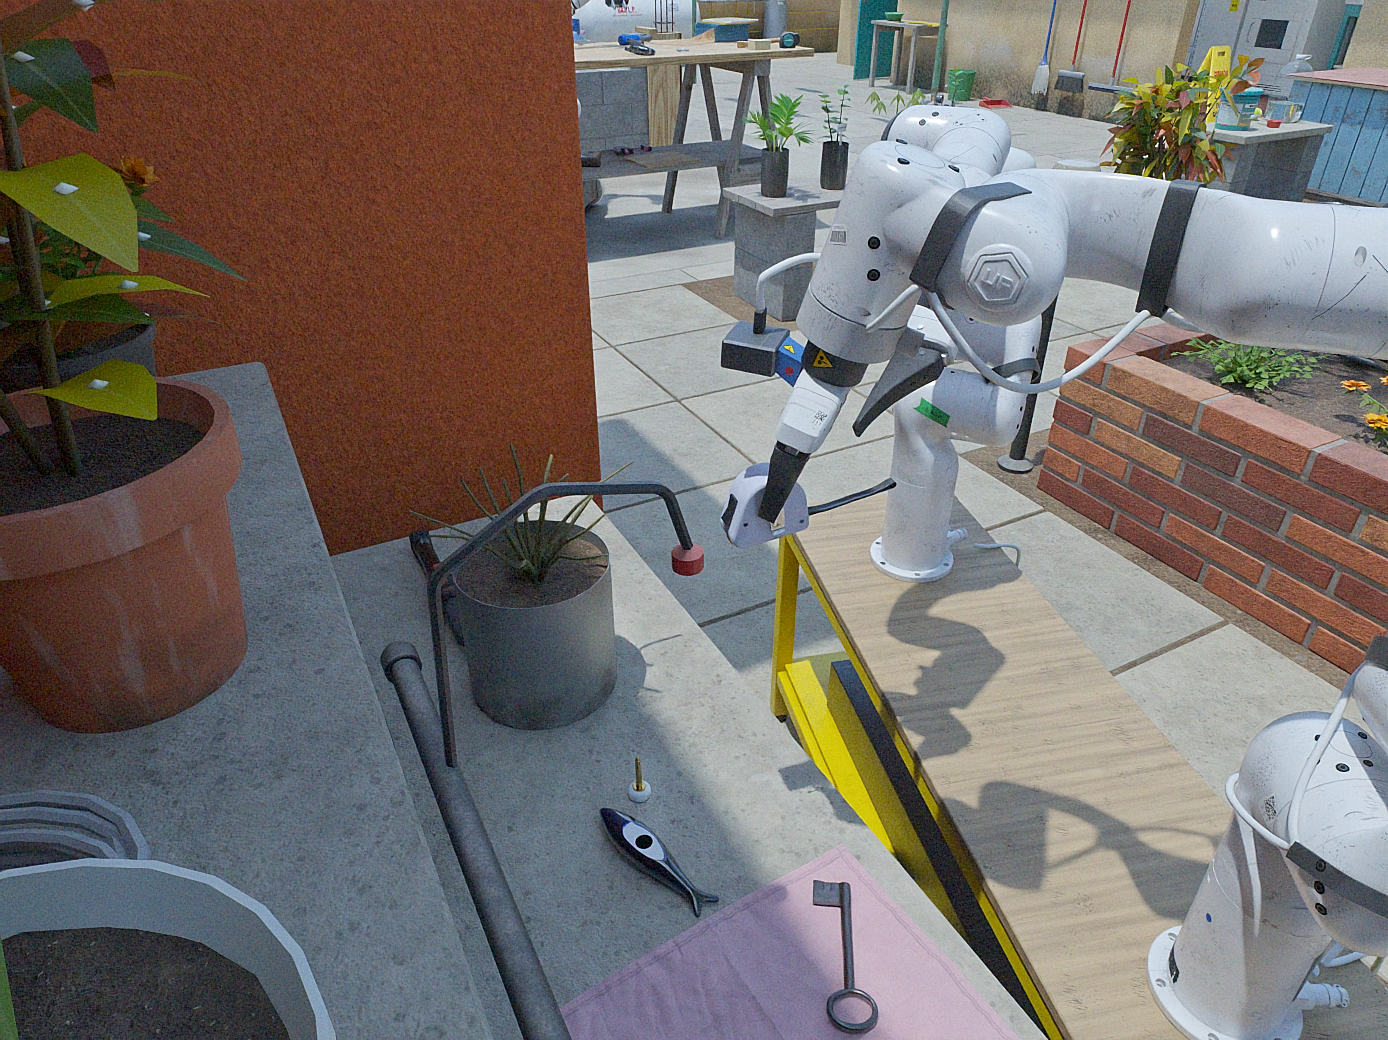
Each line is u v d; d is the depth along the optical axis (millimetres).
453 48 1197
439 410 1423
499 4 1198
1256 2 8923
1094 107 7897
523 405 1487
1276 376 2209
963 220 552
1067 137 7232
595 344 3470
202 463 553
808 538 1470
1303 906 702
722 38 4694
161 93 1074
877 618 1296
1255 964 741
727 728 1022
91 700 583
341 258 1252
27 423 622
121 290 522
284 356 1277
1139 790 1034
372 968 465
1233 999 769
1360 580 1853
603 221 5021
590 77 5820
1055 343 3490
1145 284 613
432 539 1344
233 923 285
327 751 589
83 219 412
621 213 5170
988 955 1109
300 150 1169
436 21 1173
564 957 791
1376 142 5096
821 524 1505
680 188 5696
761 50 4350
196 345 1218
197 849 526
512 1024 742
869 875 860
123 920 296
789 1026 740
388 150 1217
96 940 292
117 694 586
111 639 561
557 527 983
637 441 2797
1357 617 1873
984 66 8834
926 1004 755
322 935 480
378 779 570
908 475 1302
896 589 1354
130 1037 267
